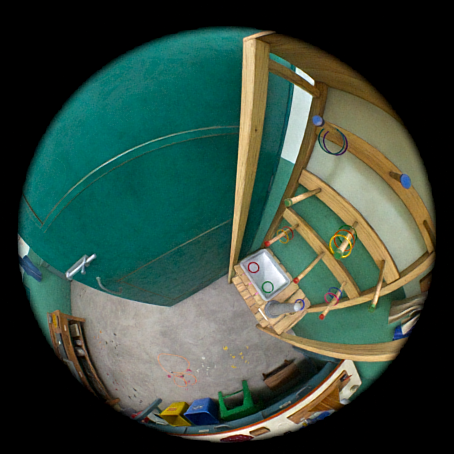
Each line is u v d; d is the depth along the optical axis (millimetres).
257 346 863
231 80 134
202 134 229
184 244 501
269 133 323
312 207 416
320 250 418
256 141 202
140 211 282
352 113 93
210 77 114
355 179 212
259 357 785
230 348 860
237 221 413
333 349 153
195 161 281
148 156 200
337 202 285
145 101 103
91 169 125
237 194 334
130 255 353
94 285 293
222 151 300
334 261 363
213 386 568
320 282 492
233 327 994
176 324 981
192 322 1010
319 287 505
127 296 495
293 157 384
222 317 1056
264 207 691
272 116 269
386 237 157
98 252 249
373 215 191
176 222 396
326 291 462
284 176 475
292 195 462
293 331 919
